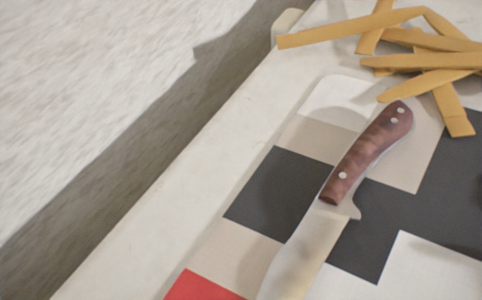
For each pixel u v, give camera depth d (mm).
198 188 335
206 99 540
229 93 585
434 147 346
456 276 277
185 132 523
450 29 429
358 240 296
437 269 280
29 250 377
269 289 271
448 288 272
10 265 366
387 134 330
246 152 357
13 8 300
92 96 381
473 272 278
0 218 343
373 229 301
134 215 323
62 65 346
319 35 435
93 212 429
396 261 285
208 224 313
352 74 414
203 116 546
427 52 410
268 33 627
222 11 511
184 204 326
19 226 360
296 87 406
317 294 273
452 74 384
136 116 438
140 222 318
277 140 360
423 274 279
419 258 286
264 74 421
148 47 422
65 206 395
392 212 309
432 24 437
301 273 277
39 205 370
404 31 429
